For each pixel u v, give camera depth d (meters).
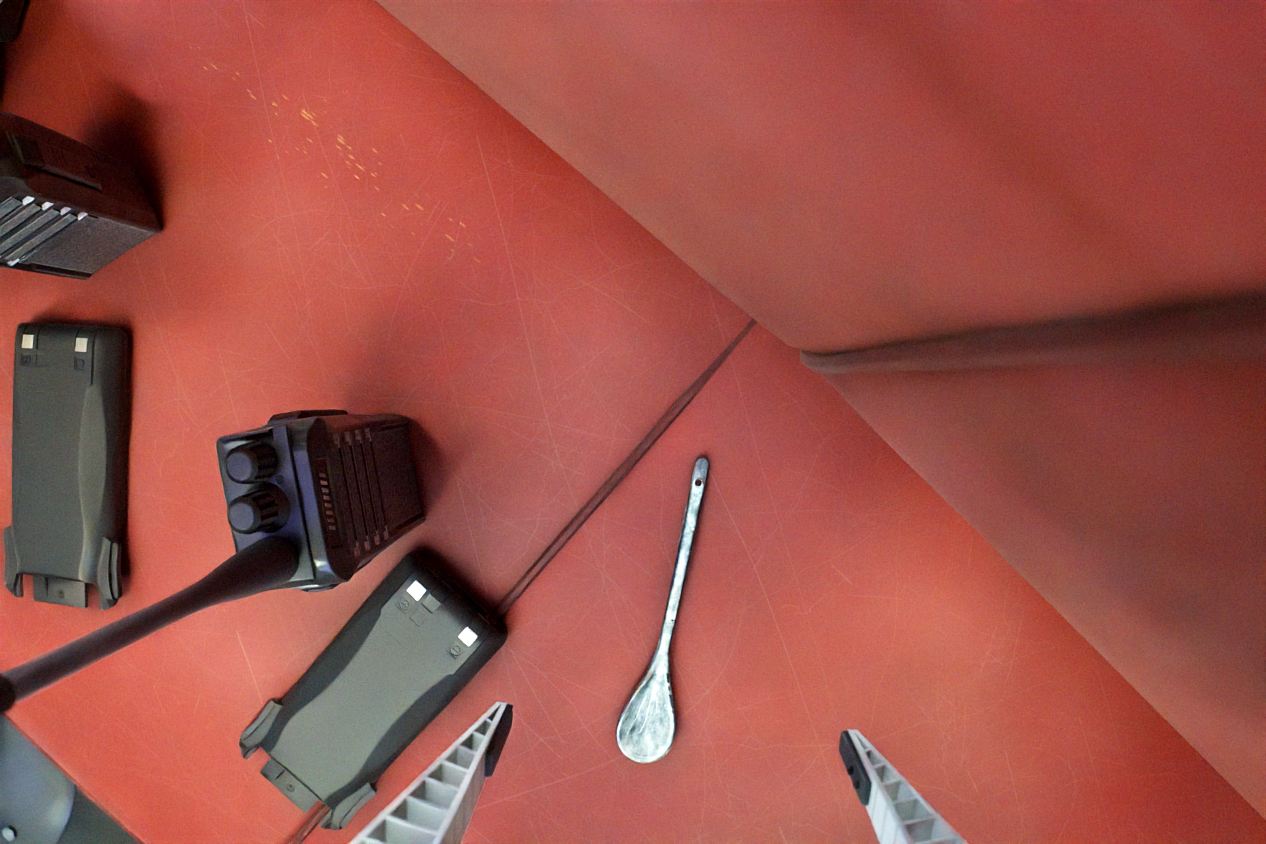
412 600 0.359
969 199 0.070
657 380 0.370
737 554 0.374
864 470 0.372
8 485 0.379
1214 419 0.069
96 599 0.384
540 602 0.379
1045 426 0.110
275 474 0.266
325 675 0.366
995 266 0.079
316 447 0.271
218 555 0.380
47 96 0.363
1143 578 0.128
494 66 0.177
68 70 0.362
